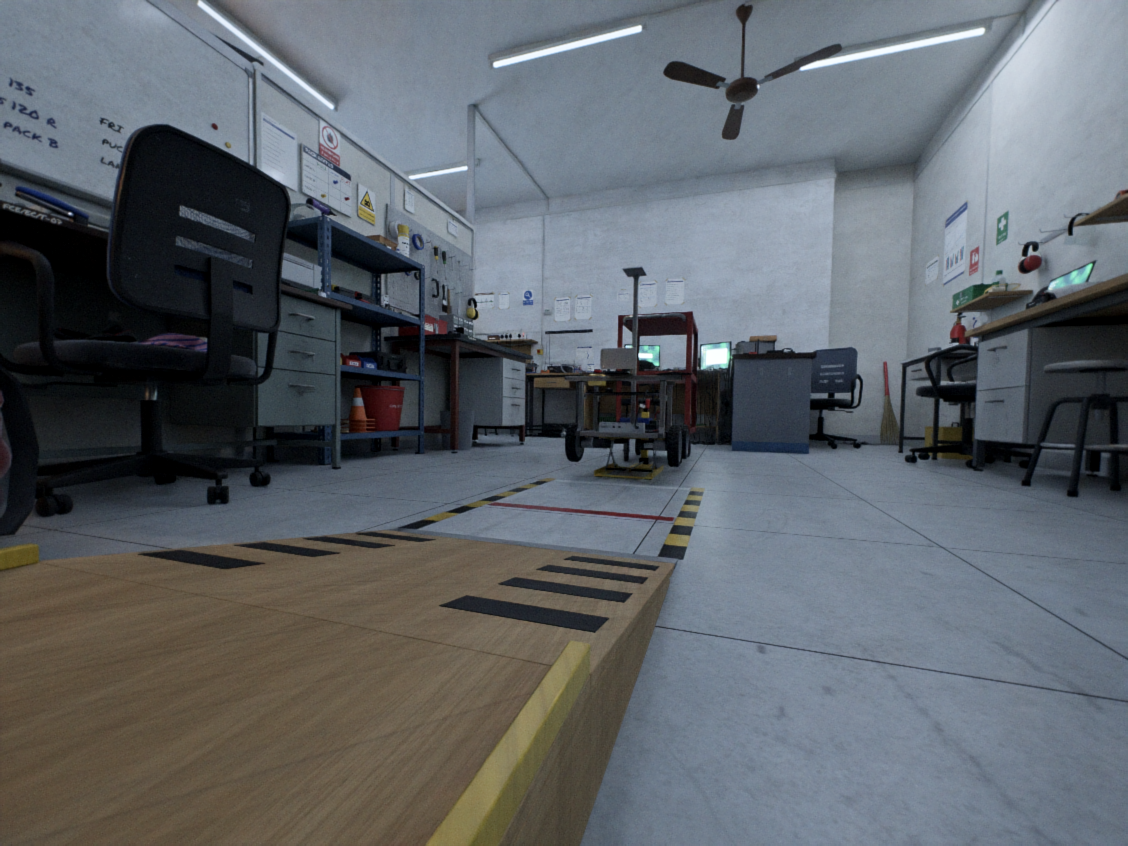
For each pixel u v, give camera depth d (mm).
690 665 508
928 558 919
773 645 556
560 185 5765
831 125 4498
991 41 3474
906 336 5180
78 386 1681
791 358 3641
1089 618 648
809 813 320
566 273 6061
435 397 3850
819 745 387
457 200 6218
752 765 363
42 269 1087
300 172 2592
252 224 1392
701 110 4310
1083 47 2666
